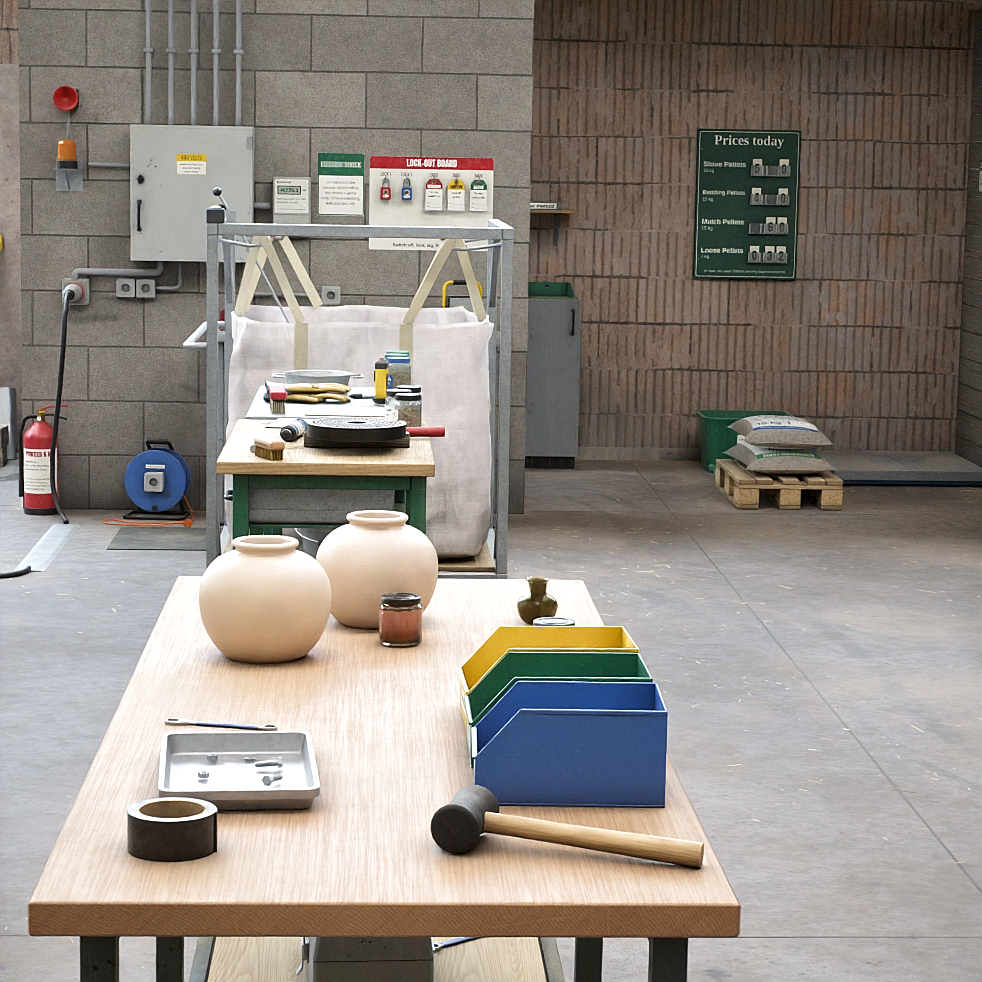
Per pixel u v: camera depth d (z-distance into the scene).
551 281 12.921
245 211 10.644
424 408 8.368
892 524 10.963
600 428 13.049
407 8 10.716
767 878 5.564
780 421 11.524
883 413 13.109
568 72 12.765
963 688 7.596
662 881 2.707
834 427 13.108
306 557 3.833
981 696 7.488
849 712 7.240
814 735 6.945
